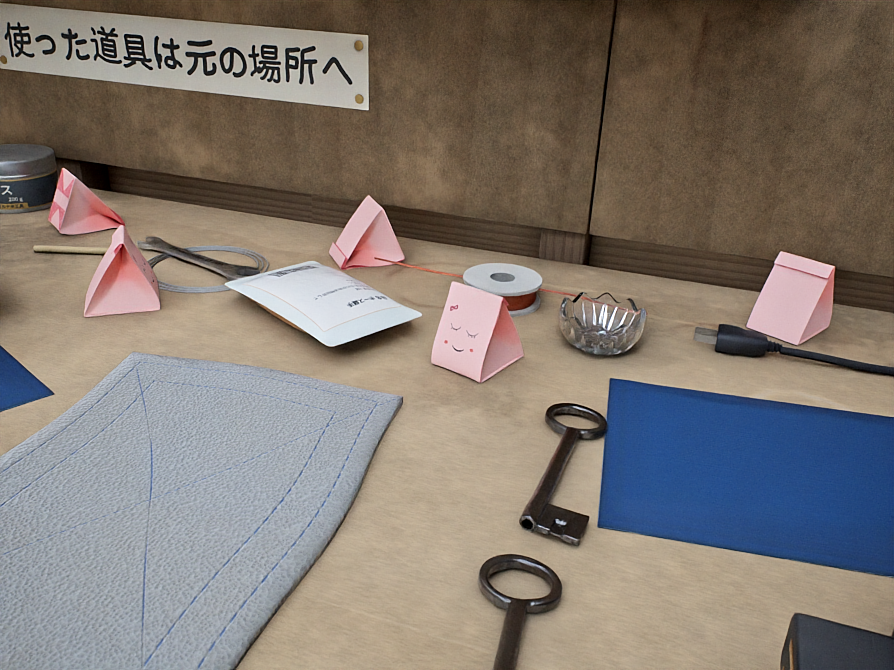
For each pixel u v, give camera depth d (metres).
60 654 0.342
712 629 0.375
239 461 0.471
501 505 0.451
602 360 0.614
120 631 0.354
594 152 0.752
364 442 0.492
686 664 0.357
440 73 0.771
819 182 0.700
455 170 0.804
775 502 0.455
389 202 0.842
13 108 0.955
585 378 0.587
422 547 0.417
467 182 0.805
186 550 0.402
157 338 0.617
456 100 0.776
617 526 0.437
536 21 0.723
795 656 0.295
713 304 0.719
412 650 0.357
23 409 0.521
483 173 0.796
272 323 0.649
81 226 0.818
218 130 0.875
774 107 0.688
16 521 0.416
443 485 0.465
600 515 0.445
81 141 0.941
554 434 0.518
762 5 0.661
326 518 0.427
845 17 0.646
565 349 0.628
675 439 0.509
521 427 0.524
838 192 0.698
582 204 0.776
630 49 0.707
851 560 0.420
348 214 0.933
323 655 0.353
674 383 0.586
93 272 0.729
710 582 0.403
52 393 0.538
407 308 0.641
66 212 0.802
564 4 0.710
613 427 0.525
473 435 0.514
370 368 0.588
